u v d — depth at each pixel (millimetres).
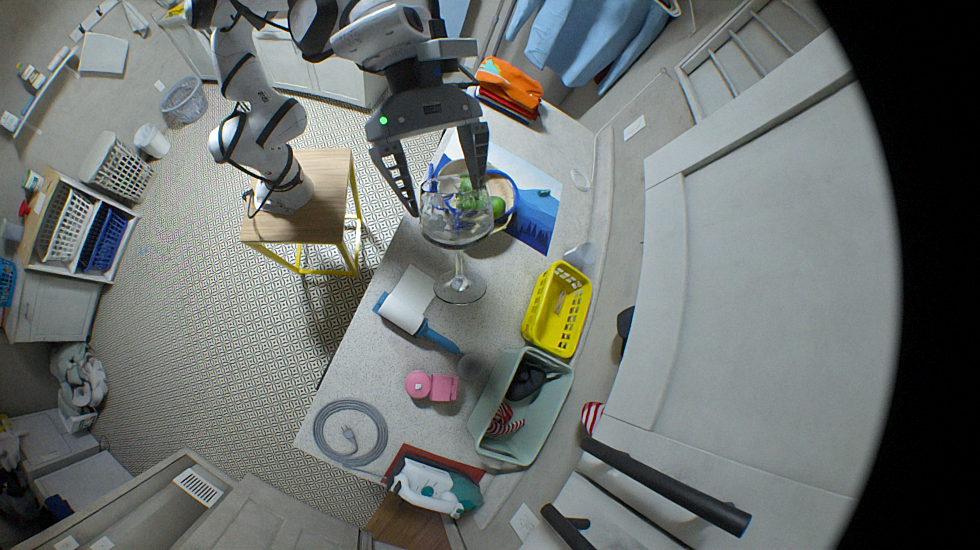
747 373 52
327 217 835
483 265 679
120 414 1479
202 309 1582
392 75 192
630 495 96
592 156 727
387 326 663
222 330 1567
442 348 656
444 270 678
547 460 487
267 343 1558
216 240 1635
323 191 845
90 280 1427
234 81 400
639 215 481
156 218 1665
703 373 88
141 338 1557
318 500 1436
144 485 898
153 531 673
